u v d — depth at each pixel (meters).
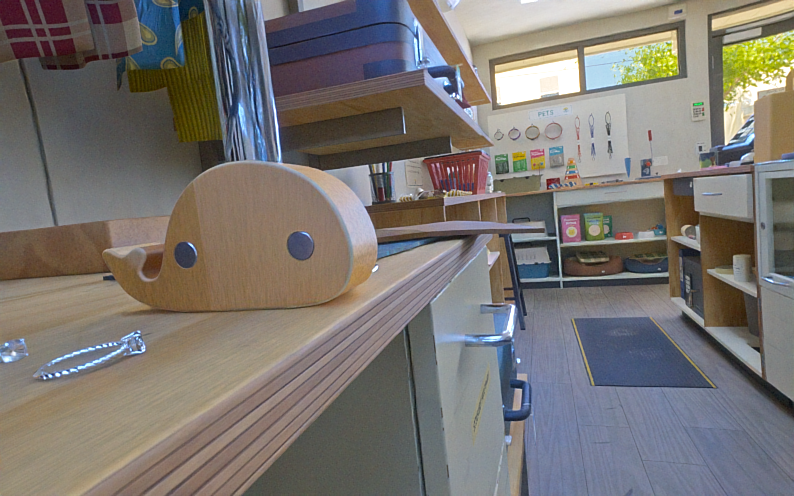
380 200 1.394
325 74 0.652
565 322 3.022
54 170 0.546
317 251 0.150
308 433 0.295
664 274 3.783
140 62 0.530
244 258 0.158
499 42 4.405
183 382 0.094
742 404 1.754
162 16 0.533
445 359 0.285
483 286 0.482
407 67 0.637
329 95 0.605
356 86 0.592
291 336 0.120
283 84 0.672
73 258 0.396
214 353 0.113
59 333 0.157
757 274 1.696
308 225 0.149
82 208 0.575
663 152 4.093
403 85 0.573
